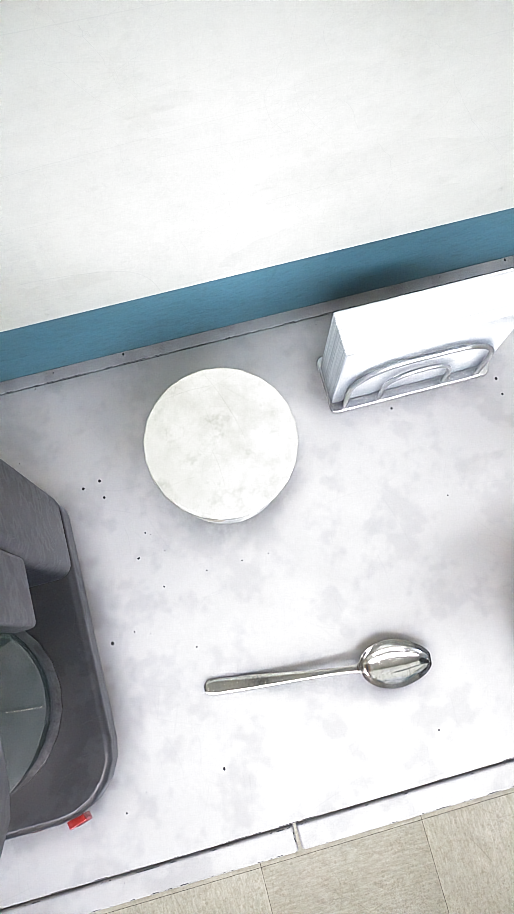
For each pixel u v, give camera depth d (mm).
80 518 713
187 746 671
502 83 503
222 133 476
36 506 583
